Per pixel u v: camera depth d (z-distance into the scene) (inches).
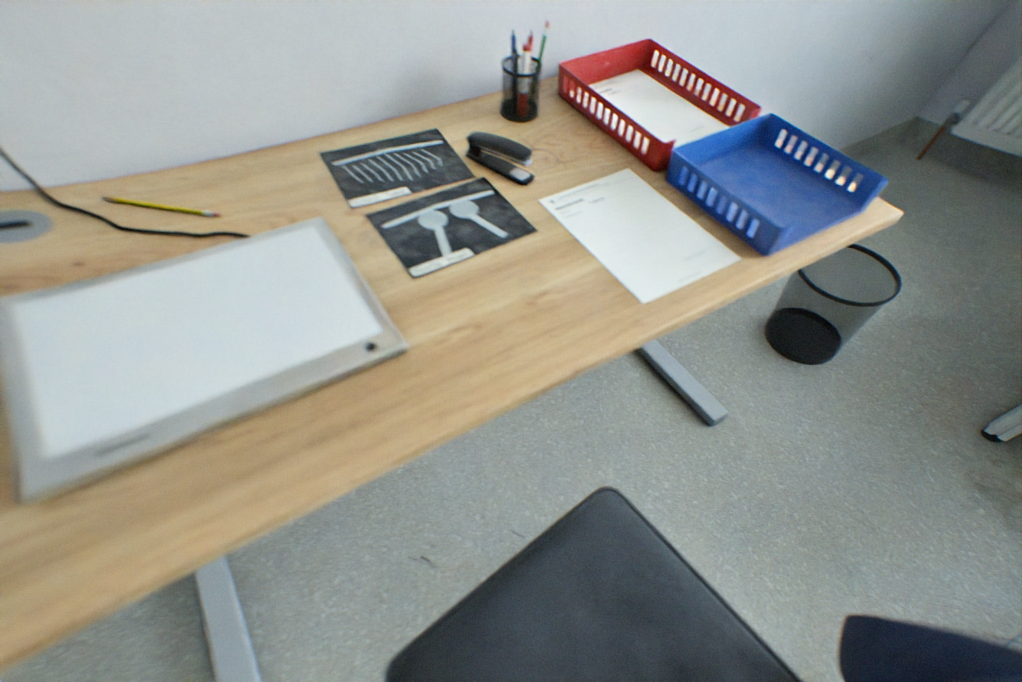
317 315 32.32
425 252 37.33
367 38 42.97
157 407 28.14
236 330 31.34
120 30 36.22
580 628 33.73
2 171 38.30
